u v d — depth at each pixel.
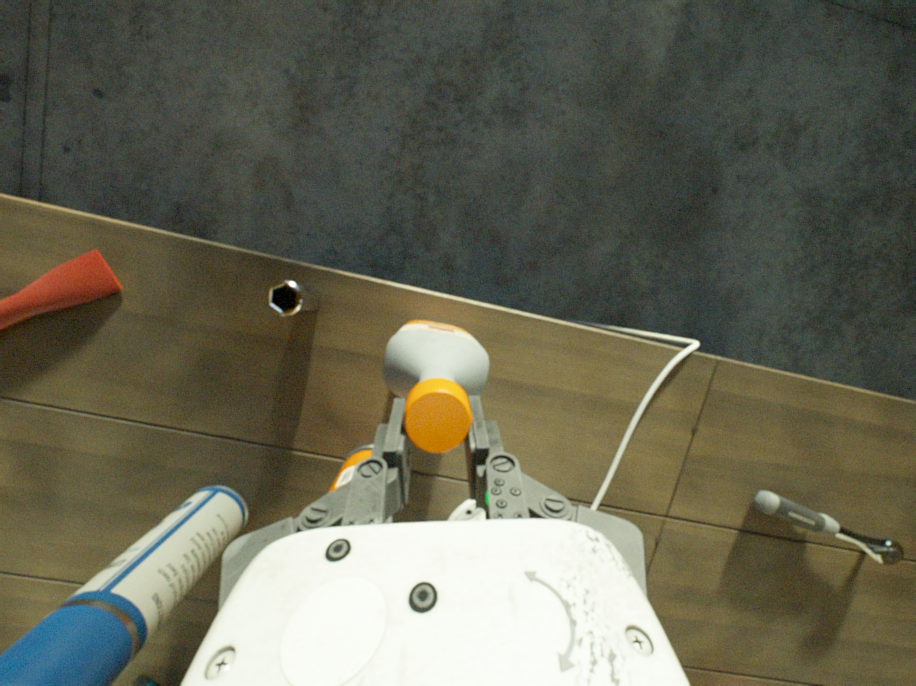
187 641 0.404
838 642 0.460
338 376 0.368
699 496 0.415
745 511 0.422
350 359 0.367
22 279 0.336
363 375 0.370
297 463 0.380
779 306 1.354
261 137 1.160
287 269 0.349
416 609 0.071
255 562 0.085
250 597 0.076
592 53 1.181
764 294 1.344
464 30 1.148
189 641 0.404
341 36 1.129
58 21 1.078
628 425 0.396
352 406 0.374
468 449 0.145
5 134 1.115
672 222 1.282
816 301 1.360
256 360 0.361
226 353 0.358
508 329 0.372
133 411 0.361
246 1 1.100
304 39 1.125
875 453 0.421
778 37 1.208
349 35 1.130
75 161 1.138
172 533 0.303
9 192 1.140
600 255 1.284
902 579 0.451
